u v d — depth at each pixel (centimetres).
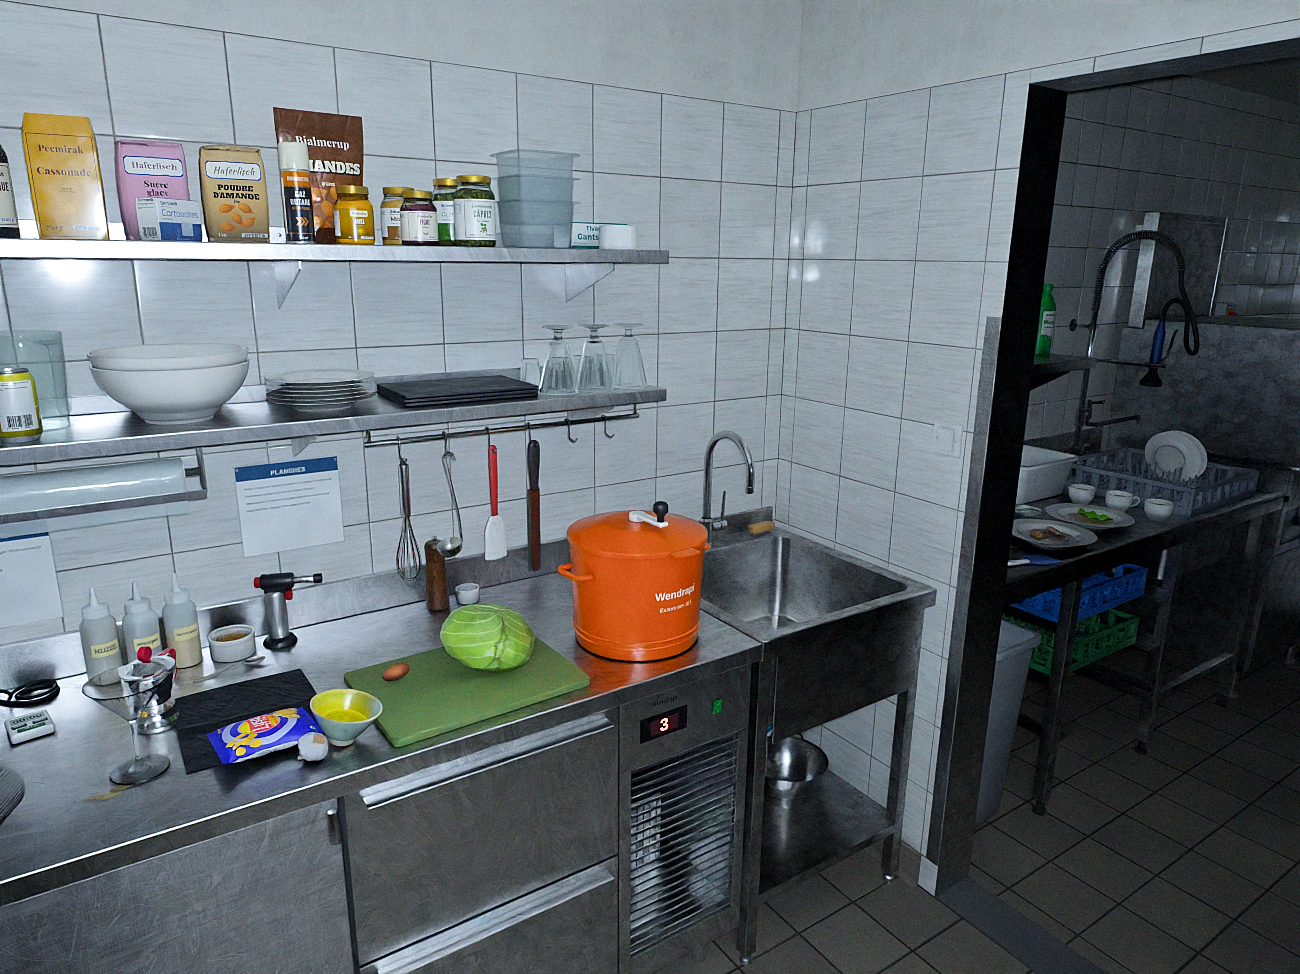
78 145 137.5
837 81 228.1
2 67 145.0
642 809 216.9
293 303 178.9
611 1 203.7
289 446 184.8
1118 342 366.5
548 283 210.6
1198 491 291.8
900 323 221.4
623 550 171.5
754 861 206.1
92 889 122.6
